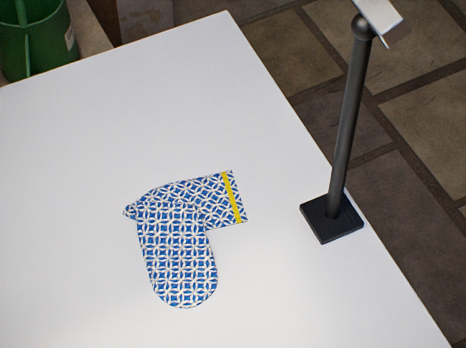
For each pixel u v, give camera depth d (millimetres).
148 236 1110
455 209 2112
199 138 1207
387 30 793
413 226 2080
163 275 1088
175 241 1111
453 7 2476
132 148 1197
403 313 1068
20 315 1061
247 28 2419
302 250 1114
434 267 2021
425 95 2297
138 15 2223
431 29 2424
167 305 1070
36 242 1116
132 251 1110
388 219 2089
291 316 1064
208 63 1281
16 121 1220
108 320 1059
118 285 1084
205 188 1158
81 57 1746
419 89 2307
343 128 973
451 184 2146
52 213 1139
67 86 1255
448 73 2344
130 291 1080
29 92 1248
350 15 2449
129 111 1231
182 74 1269
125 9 2186
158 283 1082
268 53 2371
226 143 1203
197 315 1063
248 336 1049
